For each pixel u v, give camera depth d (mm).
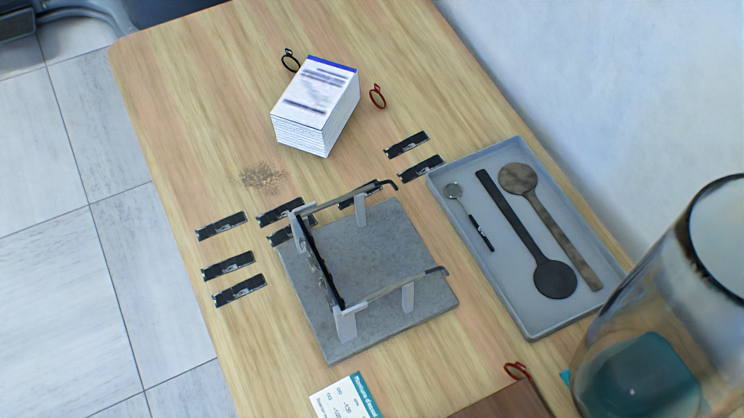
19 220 1938
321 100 1074
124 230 1908
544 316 939
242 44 1239
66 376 1692
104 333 1748
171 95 1180
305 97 1079
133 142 2072
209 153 1111
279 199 1059
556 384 892
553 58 994
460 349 921
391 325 929
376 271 973
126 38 1256
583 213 1027
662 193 880
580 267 972
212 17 1279
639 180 915
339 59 1212
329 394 894
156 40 1251
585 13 883
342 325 870
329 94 1080
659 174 871
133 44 1247
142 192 1974
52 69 2242
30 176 2017
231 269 995
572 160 1055
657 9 761
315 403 888
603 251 978
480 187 1054
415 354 919
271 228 1032
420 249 990
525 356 913
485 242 997
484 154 1082
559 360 909
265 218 1039
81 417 1638
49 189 1991
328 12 1276
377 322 932
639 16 792
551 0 943
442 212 1036
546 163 1078
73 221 1930
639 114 861
